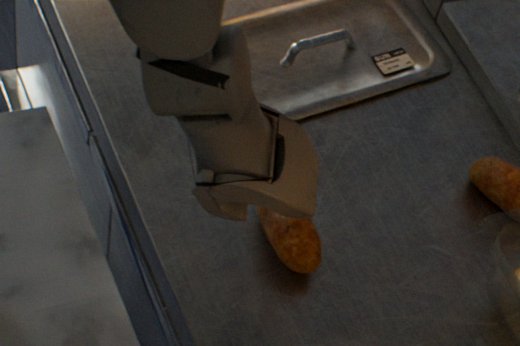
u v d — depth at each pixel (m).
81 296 1.034
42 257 1.048
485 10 1.416
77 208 1.091
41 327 1.004
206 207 0.960
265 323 1.090
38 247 1.053
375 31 1.386
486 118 1.346
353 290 1.141
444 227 1.225
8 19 1.704
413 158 1.275
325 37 1.315
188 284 1.093
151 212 1.133
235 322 1.081
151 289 1.142
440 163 1.281
